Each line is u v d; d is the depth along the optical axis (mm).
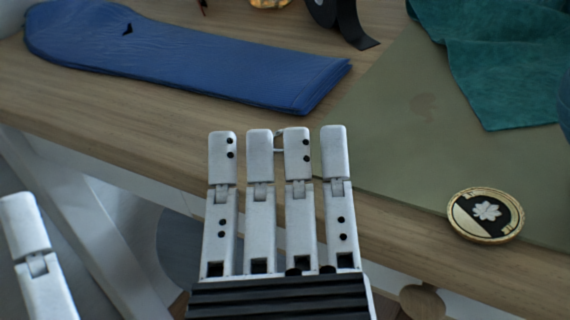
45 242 197
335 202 232
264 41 523
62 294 185
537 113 346
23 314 763
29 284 184
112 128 417
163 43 527
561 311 235
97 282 841
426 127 354
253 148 241
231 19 588
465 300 336
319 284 192
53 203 675
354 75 437
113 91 474
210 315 178
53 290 185
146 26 579
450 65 413
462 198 288
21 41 622
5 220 195
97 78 503
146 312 890
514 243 264
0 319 731
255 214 227
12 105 478
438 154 327
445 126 352
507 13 432
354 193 312
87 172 578
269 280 193
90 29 589
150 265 988
